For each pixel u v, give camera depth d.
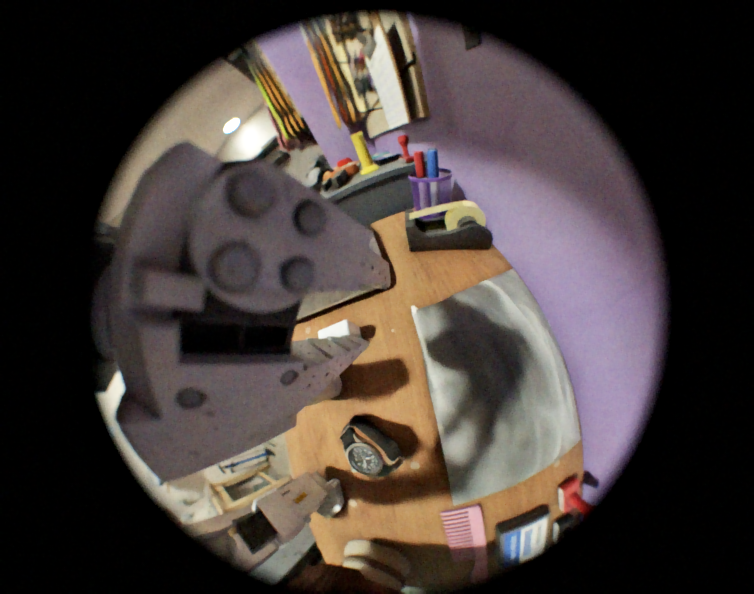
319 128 0.336
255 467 0.604
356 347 0.072
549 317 0.103
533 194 0.069
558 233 0.061
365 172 0.259
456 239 0.174
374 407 0.142
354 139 0.183
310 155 1.252
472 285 0.162
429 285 0.185
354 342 0.077
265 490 0.359
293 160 1.229
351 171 0.294
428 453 0.098
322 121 0.306
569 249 0.055
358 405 0.149
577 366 0.056
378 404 0.143
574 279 0.058
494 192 0.123
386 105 0.126
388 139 0.314
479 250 0.178
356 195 0.266
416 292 0.188
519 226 0.112
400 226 0.262
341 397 0.160
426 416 0.120
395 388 0.145
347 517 0.065
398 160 0.259
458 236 0.167
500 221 0.142
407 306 0.184
